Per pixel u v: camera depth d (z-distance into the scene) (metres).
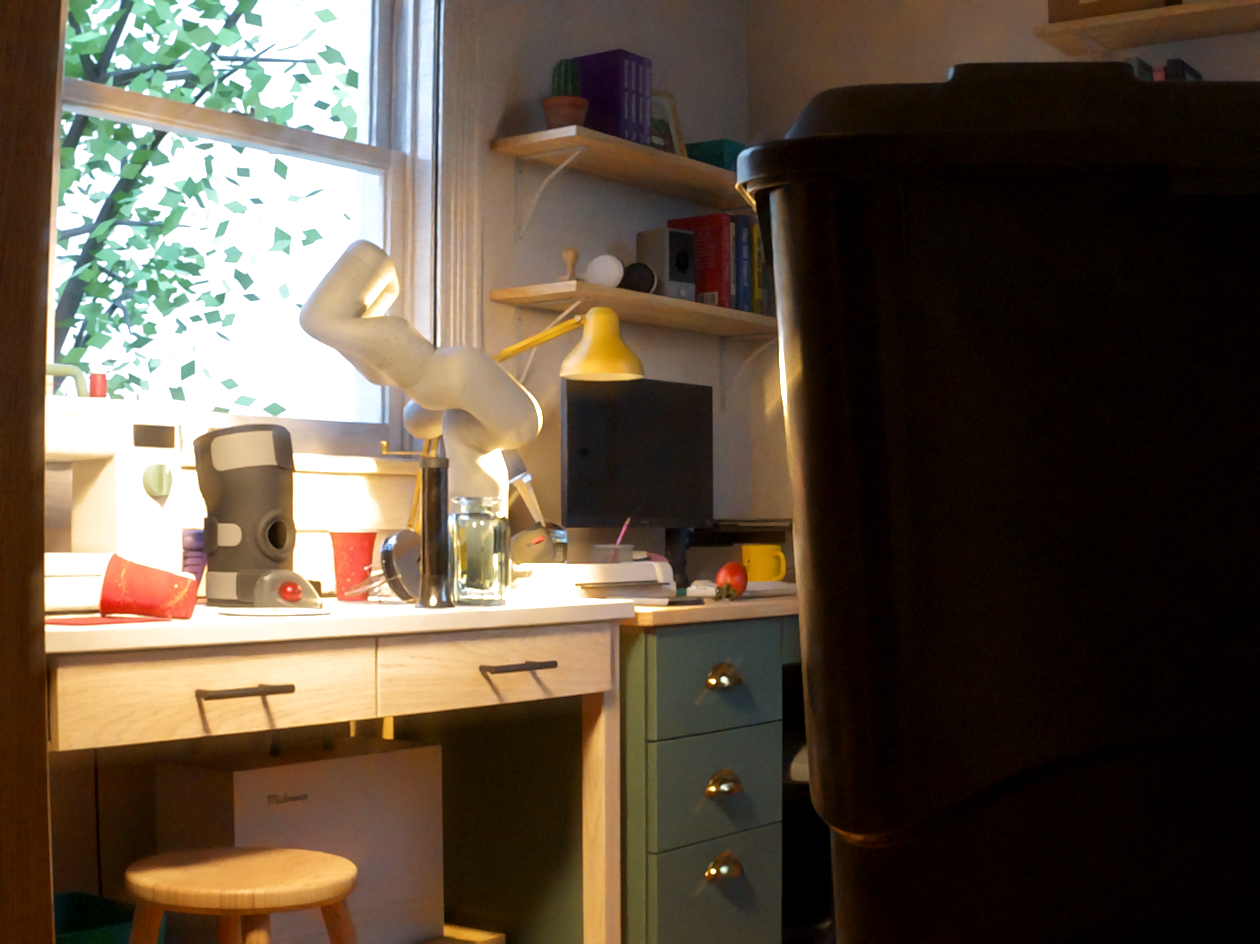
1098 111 1.112
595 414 3.378
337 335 2.598
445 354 2.638
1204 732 1.124
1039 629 1.132
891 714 1.155
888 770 1.161
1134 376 1.106
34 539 1.210
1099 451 1.114
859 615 1.159
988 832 1.164
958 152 1.090
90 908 2.450
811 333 1.158
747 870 2.967
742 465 4.148
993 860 1.166
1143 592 1.119
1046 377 1.114
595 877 2.710
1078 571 1.124
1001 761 1.145
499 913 2.932
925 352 1.123
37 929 1.197
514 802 2.917
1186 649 1.119
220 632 2.056
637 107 3.543
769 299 3.979
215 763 2.576
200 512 2.798
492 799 2.946
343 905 2.149
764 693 3.021
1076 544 1.122
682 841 2.811
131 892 2.032
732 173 3.738
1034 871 1.162
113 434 2.271
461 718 2.991
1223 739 1.129
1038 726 1.139
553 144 3.380
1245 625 1.112
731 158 3.814
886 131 1.100
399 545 2.569
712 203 4.007
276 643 2.146
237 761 2.604
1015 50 3.791
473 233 3.362
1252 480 1.101
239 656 2.095
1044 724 1.138
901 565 1.141
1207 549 1.110
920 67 3.932
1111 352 1.106
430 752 2.834
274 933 2.540
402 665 2.327
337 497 3.052
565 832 2.851
